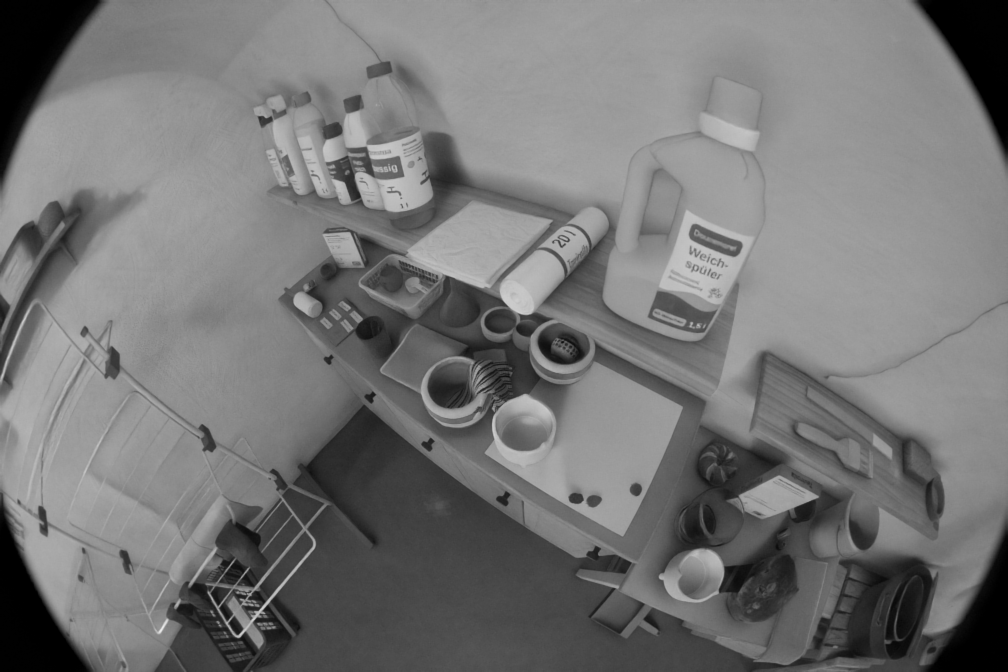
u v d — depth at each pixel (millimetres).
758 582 411
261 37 274
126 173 347
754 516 567
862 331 276
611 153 355
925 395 209
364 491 1398
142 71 206
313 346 1260
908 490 226
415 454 1517
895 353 239
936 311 139
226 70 386
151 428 654
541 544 1237
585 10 173
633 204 270
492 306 874
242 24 218
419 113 452
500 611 1060
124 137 284
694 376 307
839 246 227
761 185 187
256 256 875
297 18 236
